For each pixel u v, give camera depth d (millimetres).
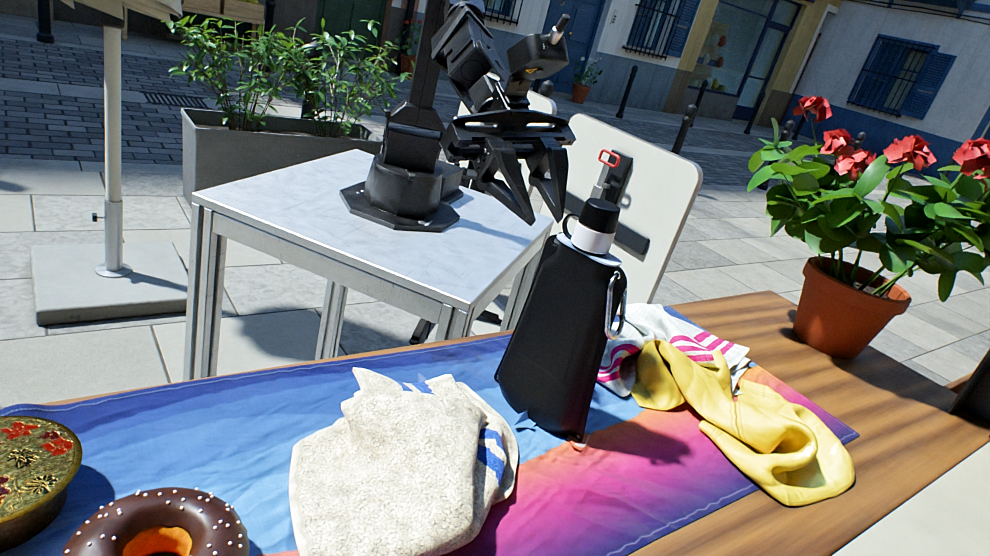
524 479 548
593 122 2166
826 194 864
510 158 601
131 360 2047
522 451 580
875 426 791
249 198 992
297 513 447
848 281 969
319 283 2807
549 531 501
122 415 503
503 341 754
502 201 618
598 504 542
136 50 6063
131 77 5146
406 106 1025
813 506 614
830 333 941
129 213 2974
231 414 533
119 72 2080
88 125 3904
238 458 491
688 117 6027
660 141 8889
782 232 5766
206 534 380
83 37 6009
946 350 3990
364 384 561
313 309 2597
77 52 5446
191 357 1077
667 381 713
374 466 492
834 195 806
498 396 650
